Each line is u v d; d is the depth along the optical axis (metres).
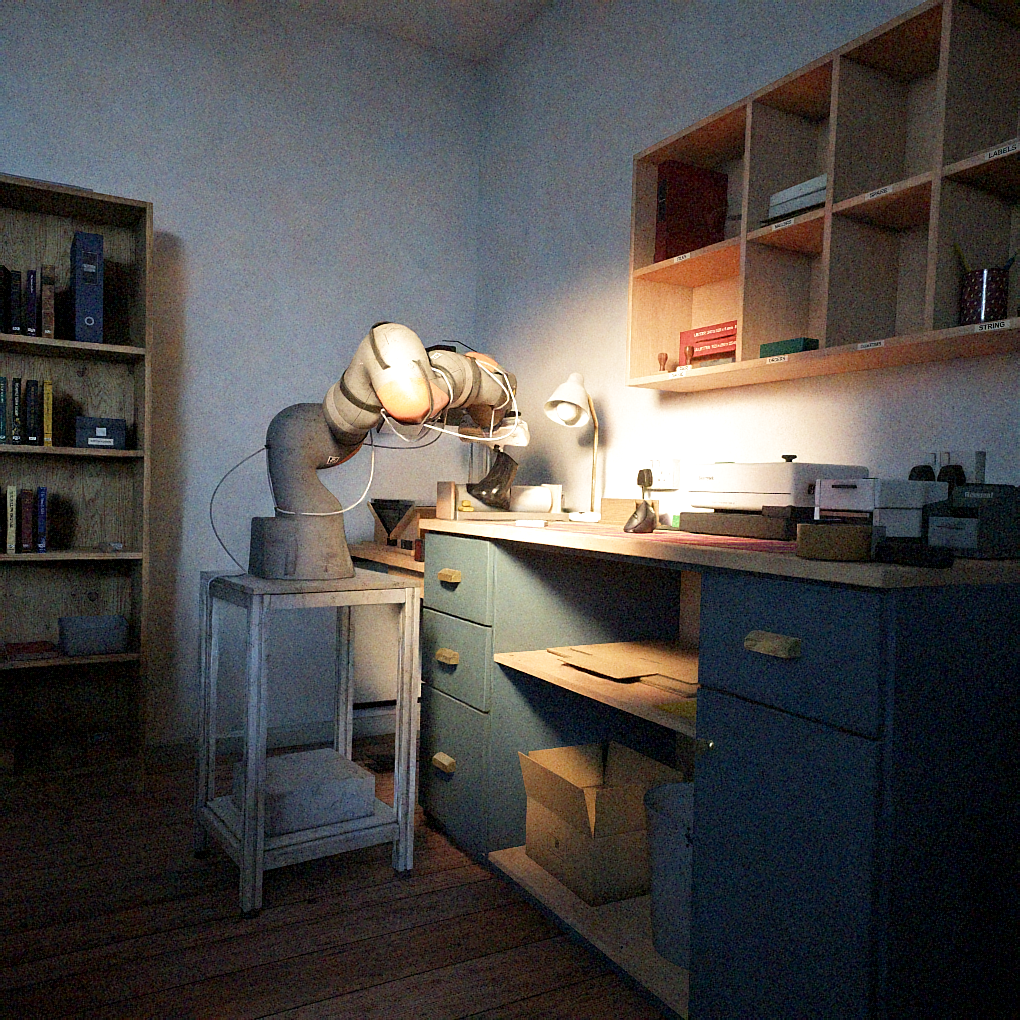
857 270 1.858
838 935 1.276
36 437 2.662
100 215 2.861
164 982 1.769
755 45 2.309
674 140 2.243
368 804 2.253
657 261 2.303
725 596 1.477
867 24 2.014
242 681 3.260
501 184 3.483
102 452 2.728
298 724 3.368
